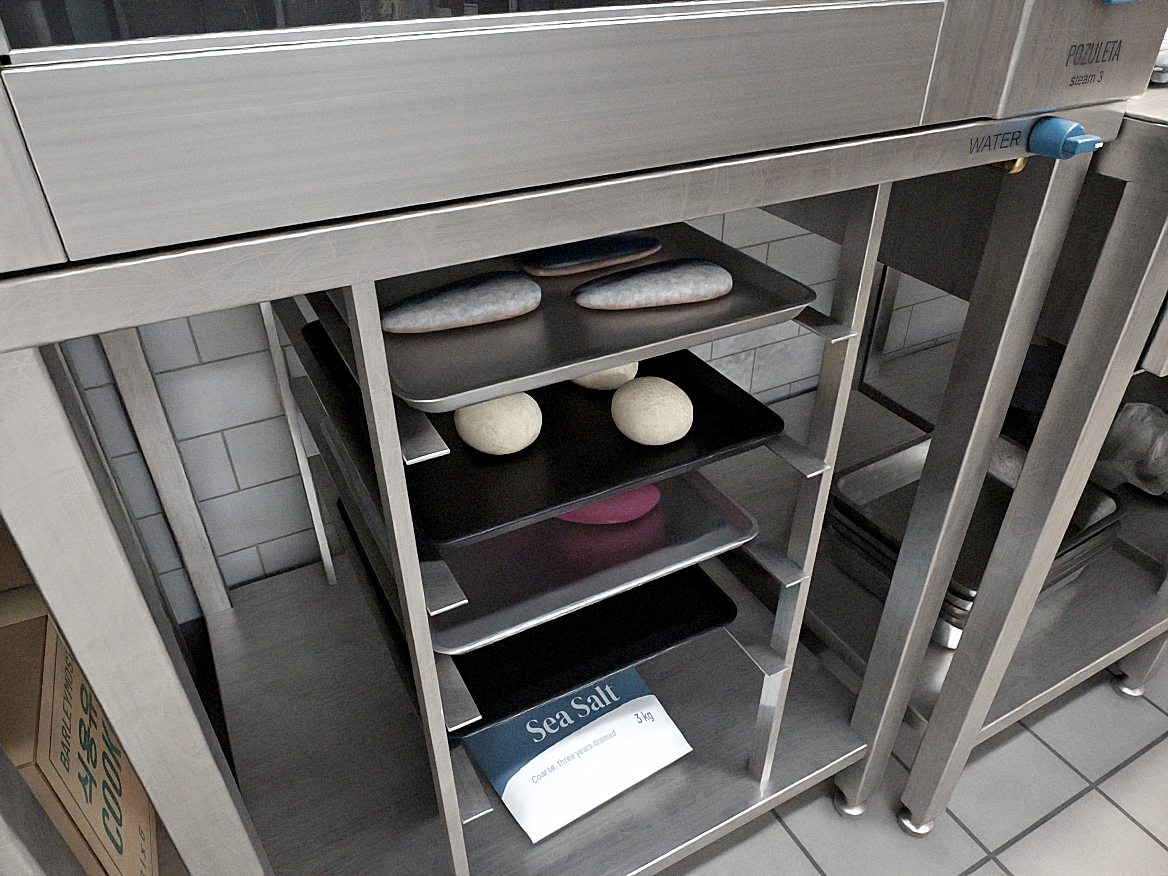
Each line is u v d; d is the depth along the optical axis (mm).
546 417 716
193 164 296
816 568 1150
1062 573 1023
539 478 641
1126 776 1083
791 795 916
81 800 628
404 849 848
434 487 632
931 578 794
